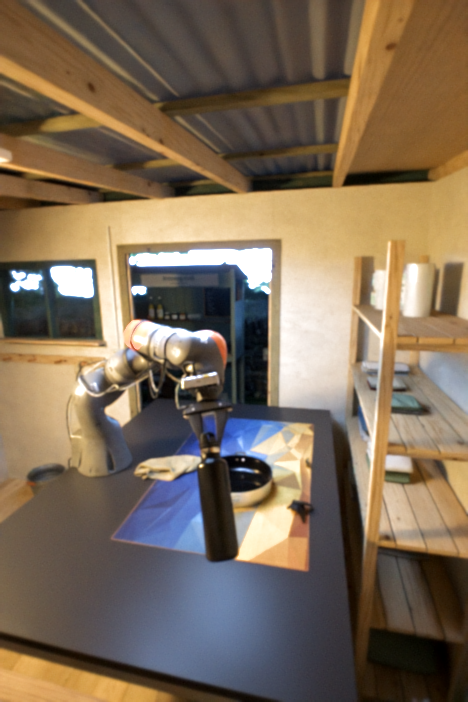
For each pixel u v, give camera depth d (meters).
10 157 0.966
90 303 45.699
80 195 2.364
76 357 2.736
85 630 0.879
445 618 1.324
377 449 1.162
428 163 1.835
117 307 2.582
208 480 0.794
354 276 2.106
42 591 0.990
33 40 0.557
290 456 1.713
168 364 1.145
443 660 1.530
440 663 1.499
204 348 0.985
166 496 1.416
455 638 1.249
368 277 2.154
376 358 2.247
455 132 1.271
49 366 2.834
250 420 2.139
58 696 0.747
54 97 0.656
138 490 1.460
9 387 2.976
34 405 2.956
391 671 1.474
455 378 1.555
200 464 0.816
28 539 1.190
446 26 0.607
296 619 0.902
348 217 2.106
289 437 1.911
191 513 1.313
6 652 1.699
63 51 0.623
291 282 2.264
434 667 1.444
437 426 1.296
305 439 1.885
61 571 1.059
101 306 2.610
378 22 0.458
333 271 2.192
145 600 0.961
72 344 2.622
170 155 1.147
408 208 2.024
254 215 2.226
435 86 0.863
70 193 2.269
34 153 1.270
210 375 0.897
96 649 0.833
